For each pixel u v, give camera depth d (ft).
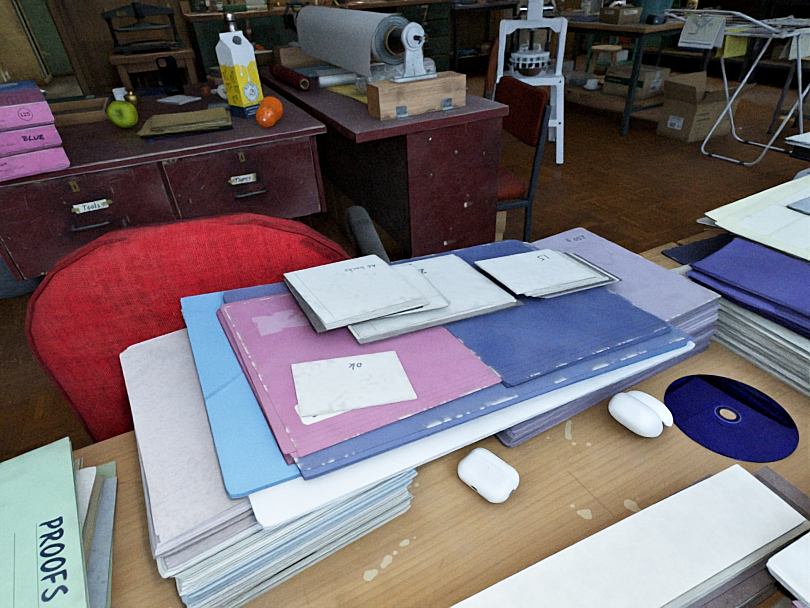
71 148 4.967
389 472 1.200
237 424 1.280
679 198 9.339
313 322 1.588
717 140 12.106
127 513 1.663
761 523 1.310
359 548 1.523
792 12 17.178
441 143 5.297
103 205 4.797
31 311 1.950
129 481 1.769
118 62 14.643
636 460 1.745
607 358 1.660
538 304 1.920
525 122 6.222
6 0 21.261
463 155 5.501
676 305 2.067
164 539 1.123
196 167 5.012
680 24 11.575
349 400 1.358
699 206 9.001
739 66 19.086
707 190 9.591
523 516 1.587
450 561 1.477
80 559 1.384
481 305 1.819
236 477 1.137
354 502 1.438
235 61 5.378
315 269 1.875
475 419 1.387
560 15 13.836
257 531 1.291
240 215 1.991
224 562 1.270
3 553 1.404
